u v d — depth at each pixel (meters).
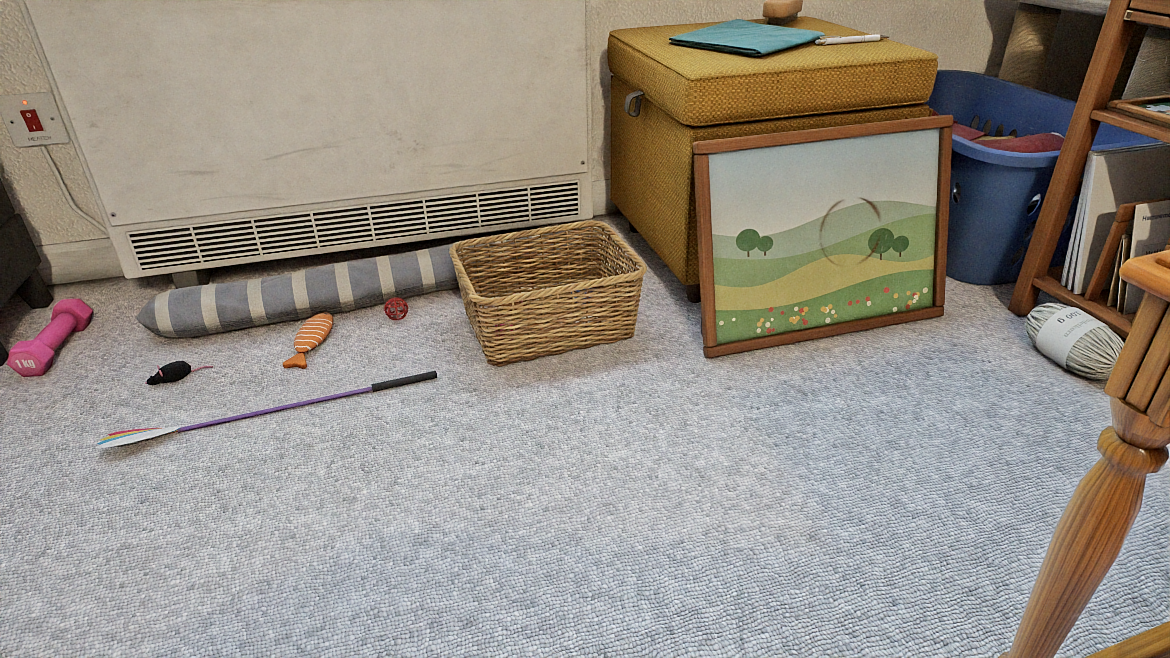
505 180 1.358
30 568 0.813
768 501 0.883
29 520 0.874
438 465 0.945
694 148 1.053
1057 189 1.123
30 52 1.203
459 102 1.263
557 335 1.127
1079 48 1.779
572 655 0.713
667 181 1.216
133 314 1.284
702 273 1.098
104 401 1.071
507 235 1.233
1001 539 0.828
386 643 0.727
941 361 1.128
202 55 1.121
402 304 1.235
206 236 1.262
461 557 0.817
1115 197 1.106
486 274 1.249
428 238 1.380
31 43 1.198
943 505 0.874
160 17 1.082
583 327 1.178
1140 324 0.383
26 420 1.036
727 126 1.109
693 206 1.153
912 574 0.789
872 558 0.808
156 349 1.188
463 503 0.887
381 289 1.259
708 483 0.911
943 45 1.670
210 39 1.113
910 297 1.214
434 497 0.897
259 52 1.140
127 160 1.166
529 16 1.224
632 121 1.334
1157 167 1.110
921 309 1.219
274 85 1.170
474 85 1.256
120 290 1.360
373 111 1.232
